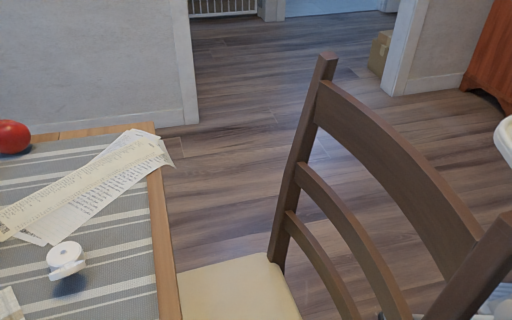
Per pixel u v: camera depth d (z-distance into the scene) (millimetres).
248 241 1521
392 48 2363
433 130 2165
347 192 1755
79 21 1718
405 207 488
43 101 1884
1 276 496
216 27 3342
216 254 1470
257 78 2623
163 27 1828
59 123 1959
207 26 3354
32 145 706
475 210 1687
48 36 1721
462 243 385
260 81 2590
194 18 3461
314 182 668
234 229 1568
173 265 515
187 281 821
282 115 2262
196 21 3441
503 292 995
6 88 1804
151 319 452
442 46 2343
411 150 471
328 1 3969
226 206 1669
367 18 3589
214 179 1805
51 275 452
